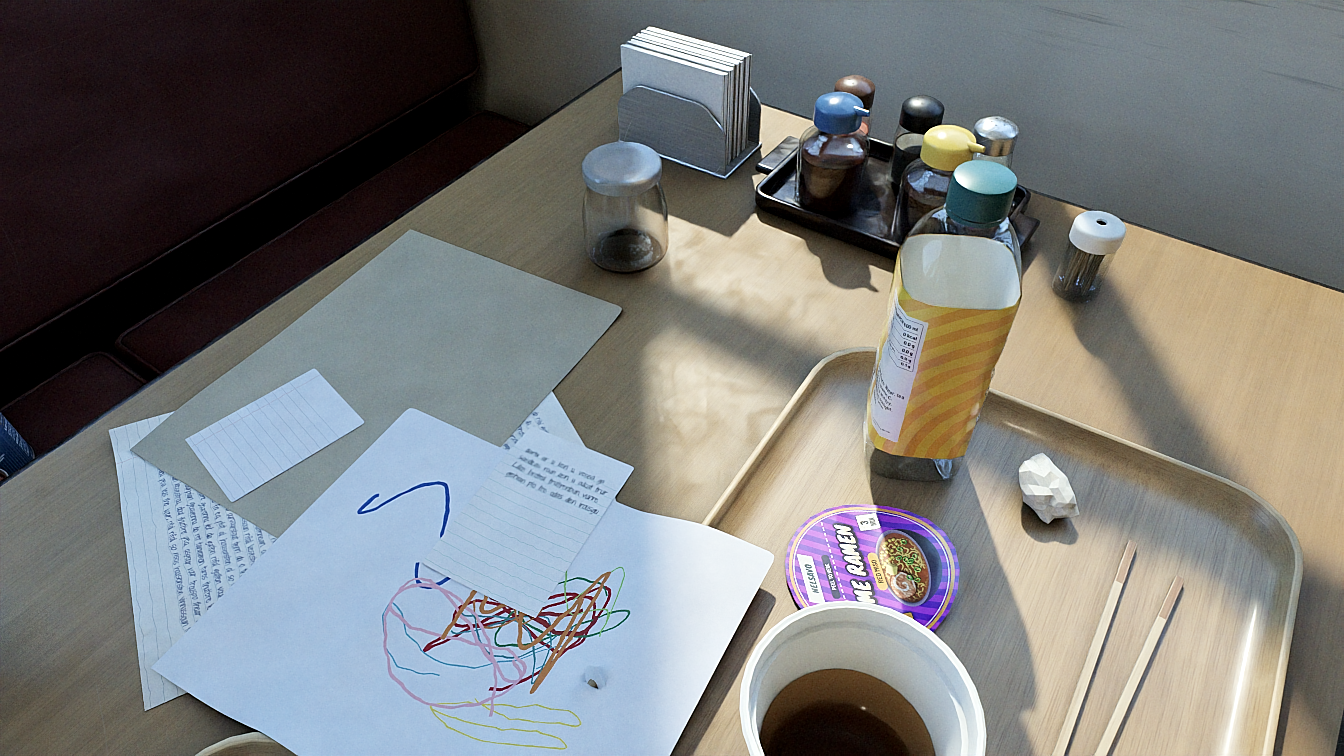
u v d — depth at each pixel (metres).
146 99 1.006
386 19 1.215
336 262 0.725
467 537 0.533
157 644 0.493
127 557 0.533
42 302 0.989
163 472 0.577
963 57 0.950
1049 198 0.761
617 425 0.596
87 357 1.074
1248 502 0.523
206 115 1.067
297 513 0.551
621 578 0.503
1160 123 0.873
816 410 0.593
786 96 1.115
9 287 0.955
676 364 0.634
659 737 0.433
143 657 0.488
